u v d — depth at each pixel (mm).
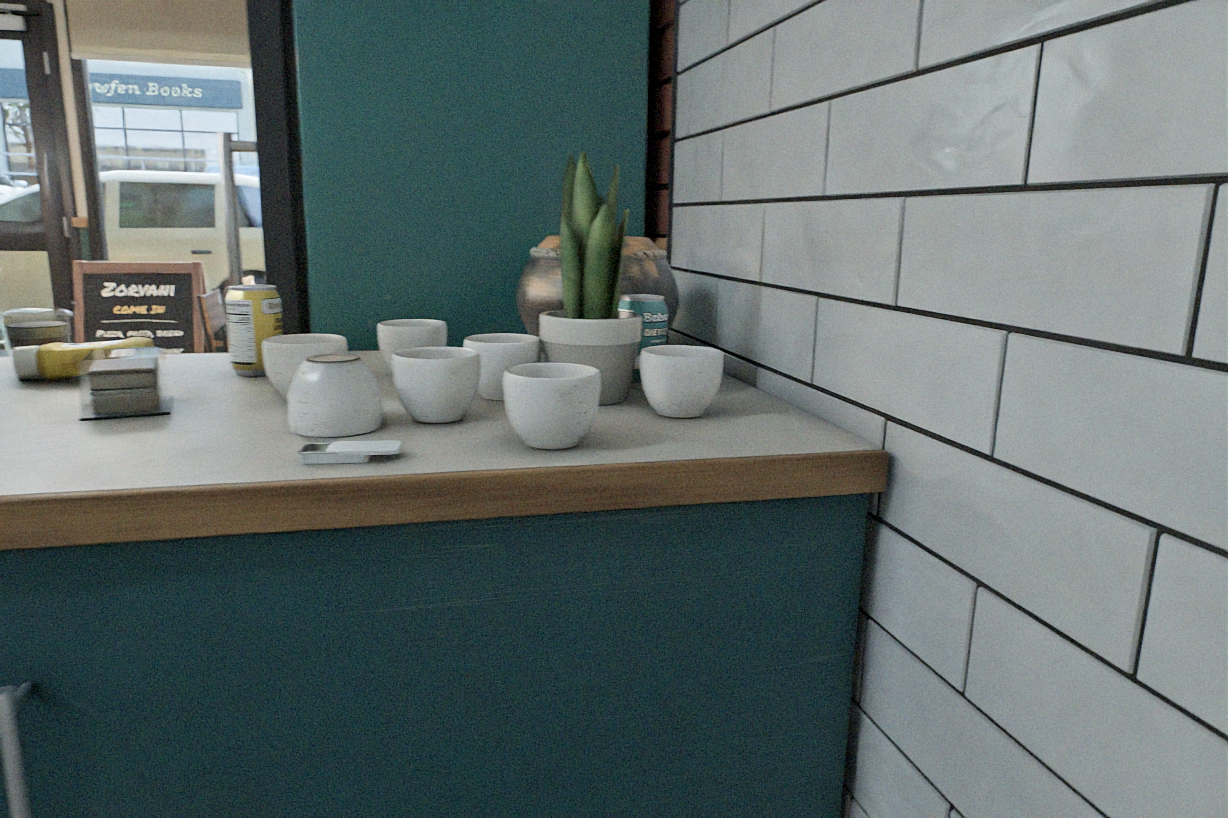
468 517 693
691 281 1312
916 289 742
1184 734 497
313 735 713
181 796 696
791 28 955
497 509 698
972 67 660
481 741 753
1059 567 589
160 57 4201
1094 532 557
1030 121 603
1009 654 640
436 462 718
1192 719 494
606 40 1360
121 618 654
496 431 827
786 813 854
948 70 688
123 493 625
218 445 758
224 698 687
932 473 729
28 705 651
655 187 1494
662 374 871
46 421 833
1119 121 527
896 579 786
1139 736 528
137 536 633
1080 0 554
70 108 4184
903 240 757
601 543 740
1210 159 469
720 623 787
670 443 794
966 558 688
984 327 659
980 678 674
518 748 763
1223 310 465
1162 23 495
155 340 4072
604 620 757
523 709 756
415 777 744
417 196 1340
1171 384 497
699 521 759
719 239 1192
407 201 1338
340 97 1283
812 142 916
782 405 972
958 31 674
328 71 1271
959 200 679
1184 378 489
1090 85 548
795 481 761
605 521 736
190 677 677
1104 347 547
